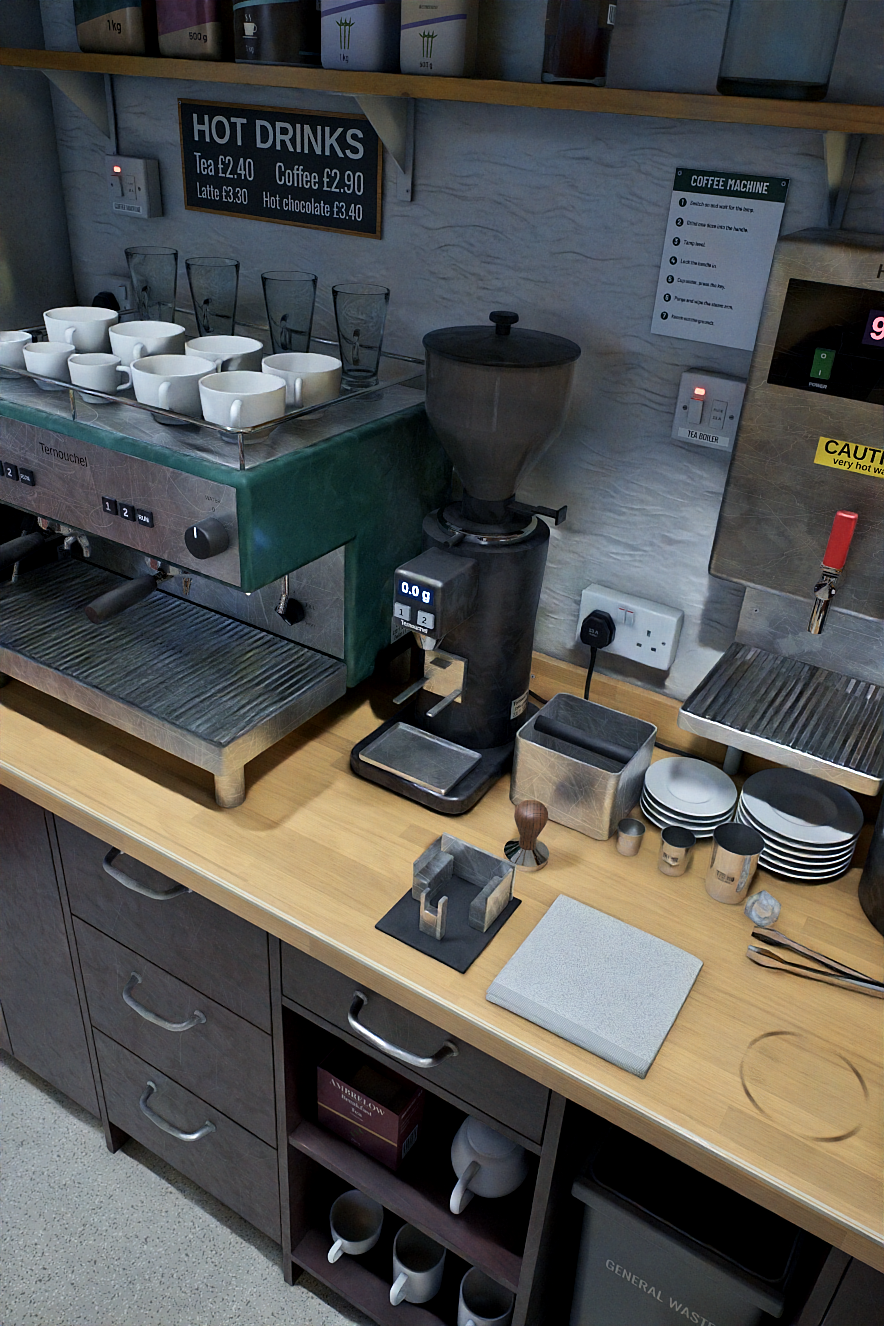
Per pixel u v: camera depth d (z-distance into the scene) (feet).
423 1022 3.784
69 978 5.318
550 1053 3.285
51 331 4.533
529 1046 3.303
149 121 5.119
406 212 4.548
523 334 3.898
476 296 4.528
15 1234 5.564
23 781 4.400
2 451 4.175
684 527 4.456
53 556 5.376
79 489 4.004
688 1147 3.075
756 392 3.635
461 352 3.697
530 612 4.330
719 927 3.830
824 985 3.609
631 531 4.607
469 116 4.221
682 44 3.683
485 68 4.109
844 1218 2.858
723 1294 3.832
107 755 4.543
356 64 3.910
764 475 3.743
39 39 5.246
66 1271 5.411
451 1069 3.811
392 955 3.611
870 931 3.860
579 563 4.825
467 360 3.659
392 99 4.219
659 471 4.404
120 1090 5.561
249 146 4.825
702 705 4.130
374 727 4.865
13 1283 5.342
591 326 4.298
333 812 4.288
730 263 3.879
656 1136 3.133
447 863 3.868
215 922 4.293
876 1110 3.172
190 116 4.936
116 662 4.400
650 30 3.723
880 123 2.898
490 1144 4.416
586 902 3.905
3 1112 6.198
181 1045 4.938
